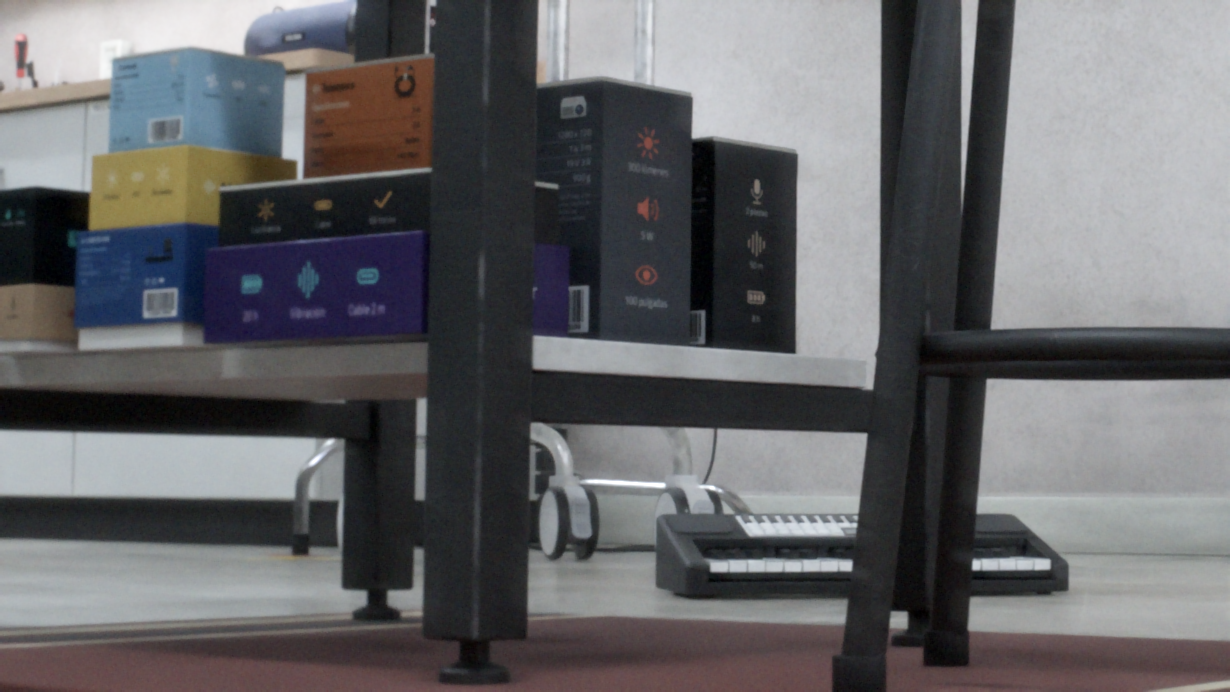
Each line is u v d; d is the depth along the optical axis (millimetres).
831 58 4553
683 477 3275
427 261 1350
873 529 1251
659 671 1414
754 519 2639
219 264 1447
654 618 1979
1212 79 4115
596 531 3698
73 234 1572
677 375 1451
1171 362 1466
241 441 4456
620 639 1706
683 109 1524
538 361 1358
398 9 1966
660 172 1504
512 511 1330
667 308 1502
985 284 1464
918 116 1290
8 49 5924
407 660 1488
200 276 1479
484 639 1308
